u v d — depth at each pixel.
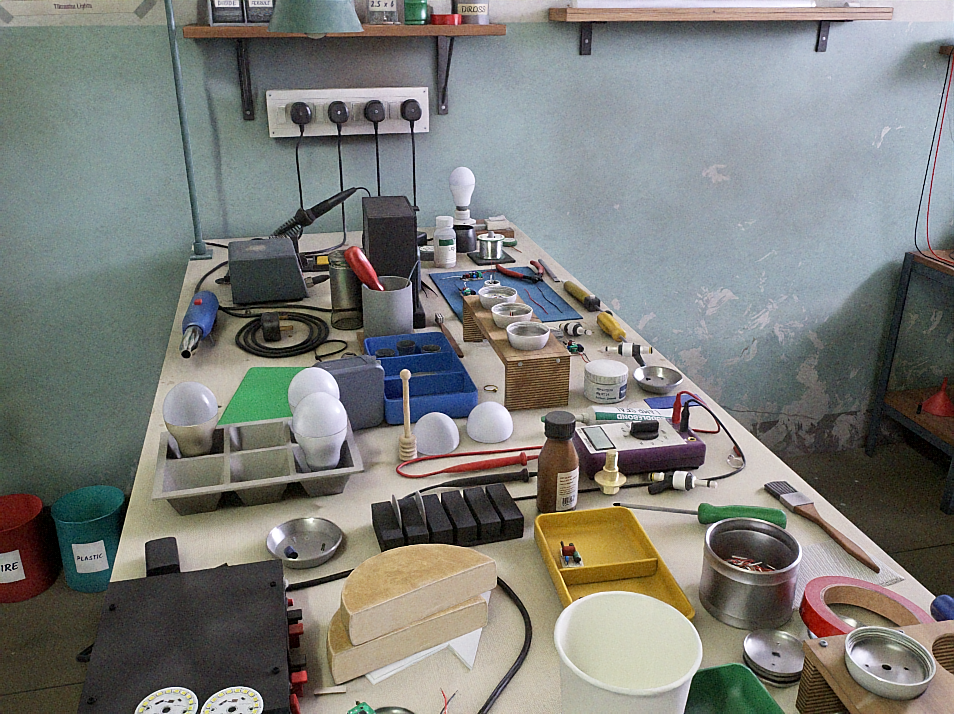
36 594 1.926
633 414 1.055
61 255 1.829
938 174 2.264
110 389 1.966
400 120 1.845
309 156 1.871
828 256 2.282
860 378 2.466
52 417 1.959
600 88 1.964
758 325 2.314
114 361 1.943
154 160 1.800
